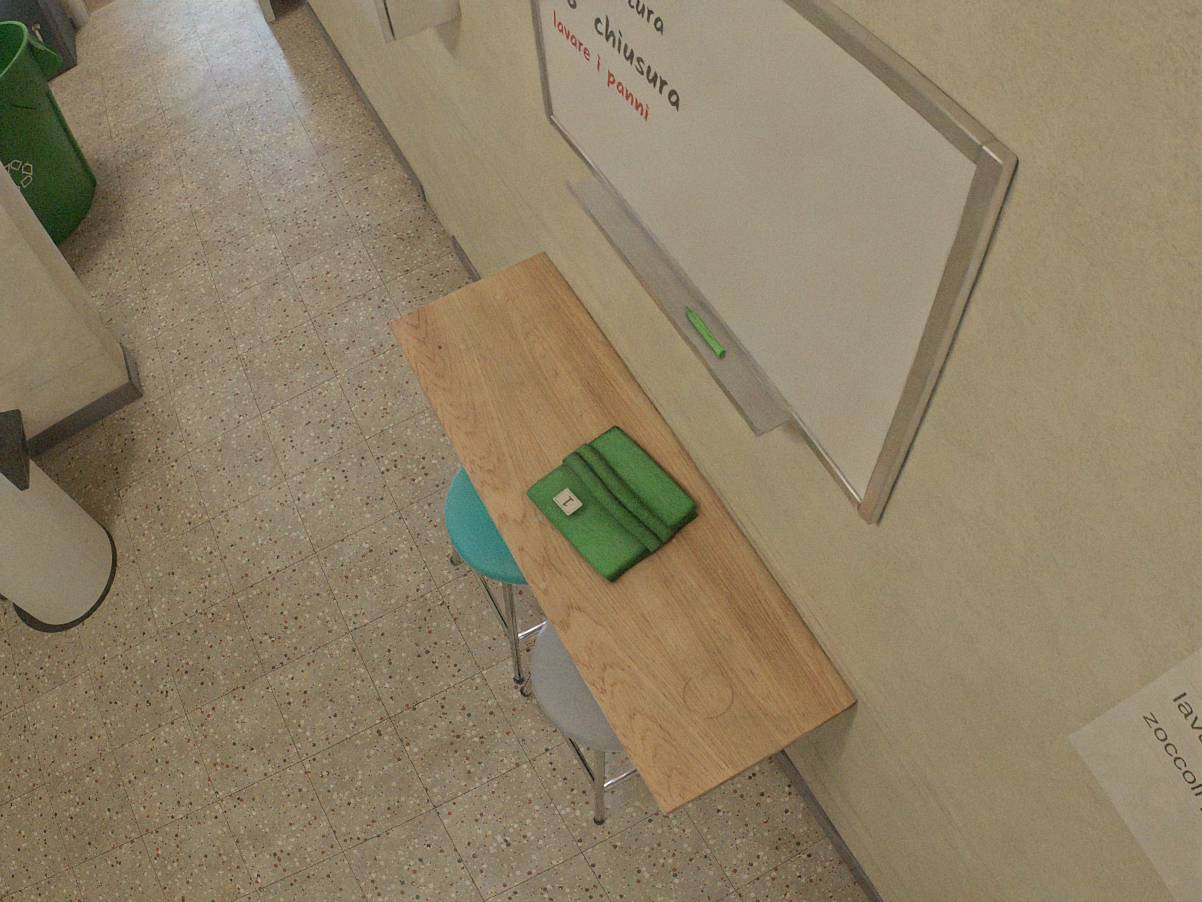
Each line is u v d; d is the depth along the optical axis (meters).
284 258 2.914
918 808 1.367
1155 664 0.667
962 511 0.865
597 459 1.591
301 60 3.475
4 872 1.935
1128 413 0.586
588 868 1.983
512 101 1.573
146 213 3.083
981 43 0.543
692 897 1.941
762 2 0.726
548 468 1.622
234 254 2.940
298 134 3.229
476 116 1.858
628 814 2.043
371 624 2.291
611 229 1.269
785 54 0.740
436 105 2.166
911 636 1.109
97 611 2.319
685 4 0.843
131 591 2.348
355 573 2.361
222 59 3.542
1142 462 0.593
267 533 2.425
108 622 2.303
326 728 2.159
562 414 1.674
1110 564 0.677
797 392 1.064
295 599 2.329
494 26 1.454
